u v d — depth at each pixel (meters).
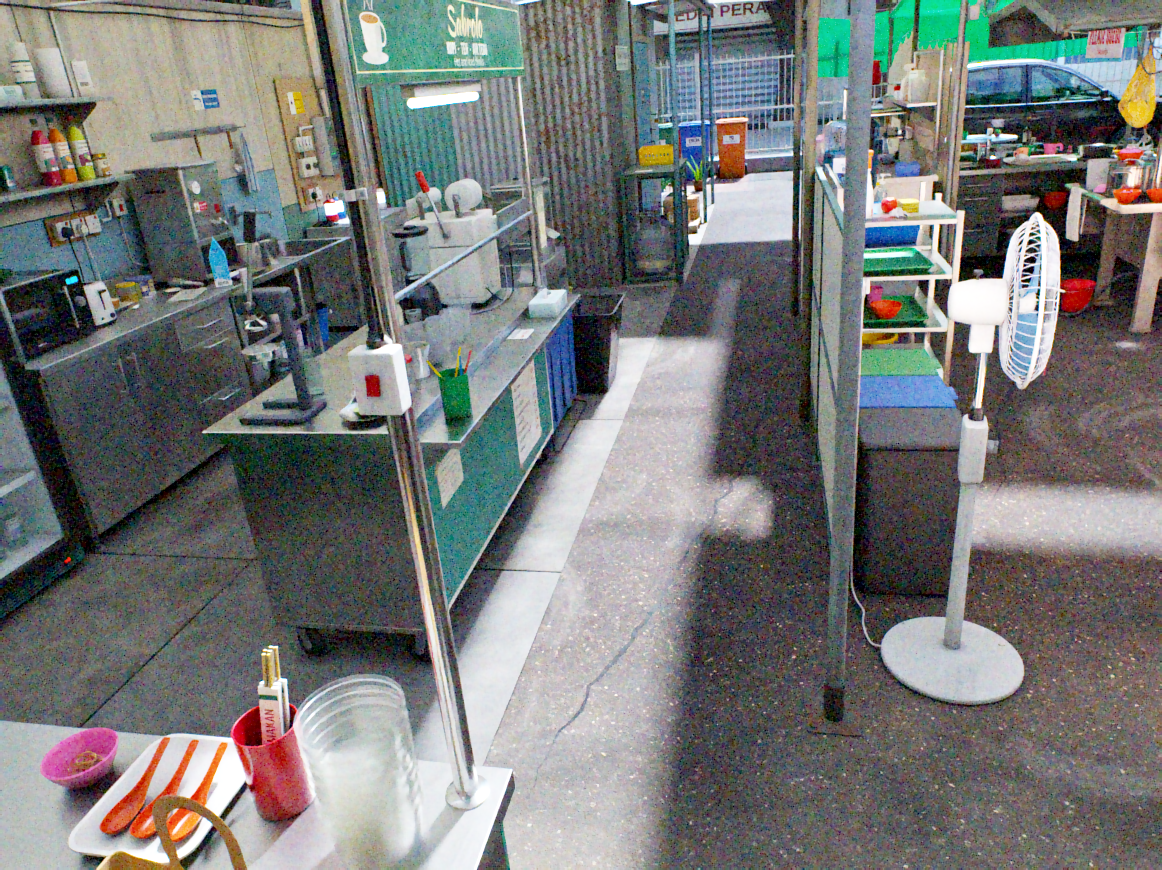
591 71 6.765
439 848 1.058
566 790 2.219
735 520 3.459
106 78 4.431
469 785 1.115
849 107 1.755
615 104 7.100
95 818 1.130
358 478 2.468
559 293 3.600
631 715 2.458
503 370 2.890
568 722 2.451
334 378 2.850
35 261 4.006
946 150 6.466
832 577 2.197
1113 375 4.568
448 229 3.513
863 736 2.304
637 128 8.141
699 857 1.997
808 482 3.715
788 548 3.227
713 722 2.404
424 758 2.368
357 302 5.865
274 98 5.937
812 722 2.365
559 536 3.458
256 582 3.322
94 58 4.352
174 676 2.809
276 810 1.111
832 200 3.011
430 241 3.550
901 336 5.496
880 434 2.711
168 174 4.406
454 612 3.018
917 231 3.861
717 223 10.023
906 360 3.335
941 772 2.171
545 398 3.960
